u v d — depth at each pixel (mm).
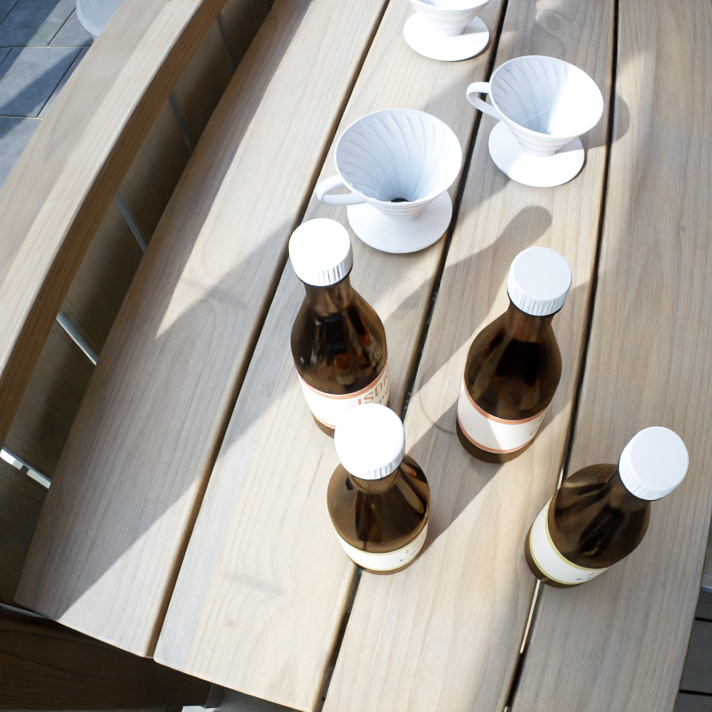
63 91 598
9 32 2114
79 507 559
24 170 563
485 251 628
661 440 322
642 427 556
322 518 545
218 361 602
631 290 605
